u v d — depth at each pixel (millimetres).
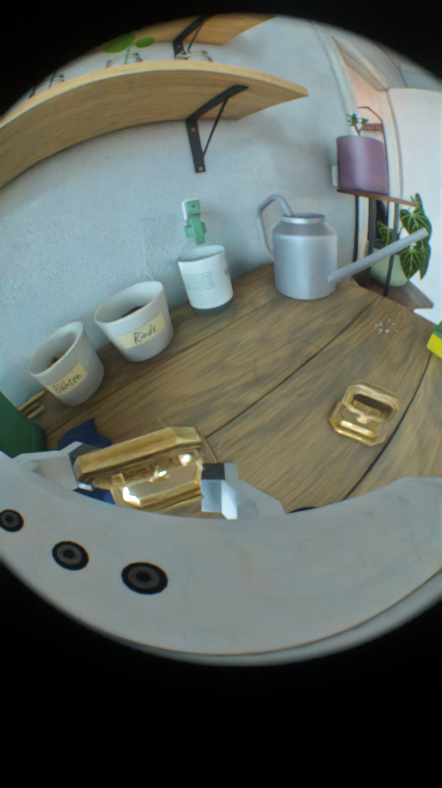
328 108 359
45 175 154
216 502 67
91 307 336
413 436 157
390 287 636
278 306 367
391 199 367
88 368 252
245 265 521
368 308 330
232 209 421
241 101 192
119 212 287
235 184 390
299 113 339
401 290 614
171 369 287
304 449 180
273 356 280
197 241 281
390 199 368
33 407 241
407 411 181
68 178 189
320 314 334
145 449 57
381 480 136
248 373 264
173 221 360
